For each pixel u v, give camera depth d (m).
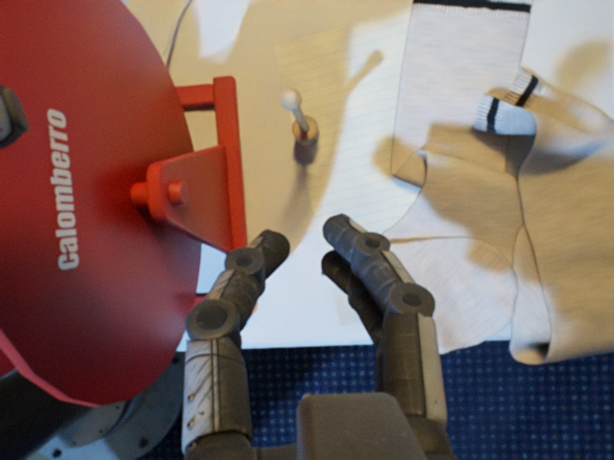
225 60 0.340
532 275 0.323
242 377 0.145
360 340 0.343
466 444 1.072
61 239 0.161
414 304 0.151
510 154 0.324
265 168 0.341
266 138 0.340
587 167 0.317
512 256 0.323
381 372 0.160
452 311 0.328
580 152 0.304
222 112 0.330
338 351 1.089
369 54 0.329
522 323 0.327
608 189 0.316
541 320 0.325
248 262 0.183
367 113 0.331
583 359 1.036
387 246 0.177
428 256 0.325
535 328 0.326
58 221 0.159
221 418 0.128
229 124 0.330
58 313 0.157
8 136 0.104
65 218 0.163
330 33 0.331
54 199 0.158
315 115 0.335
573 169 0.317
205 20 0.339
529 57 0.319
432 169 0.312
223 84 0.329
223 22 0.338
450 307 0.327
